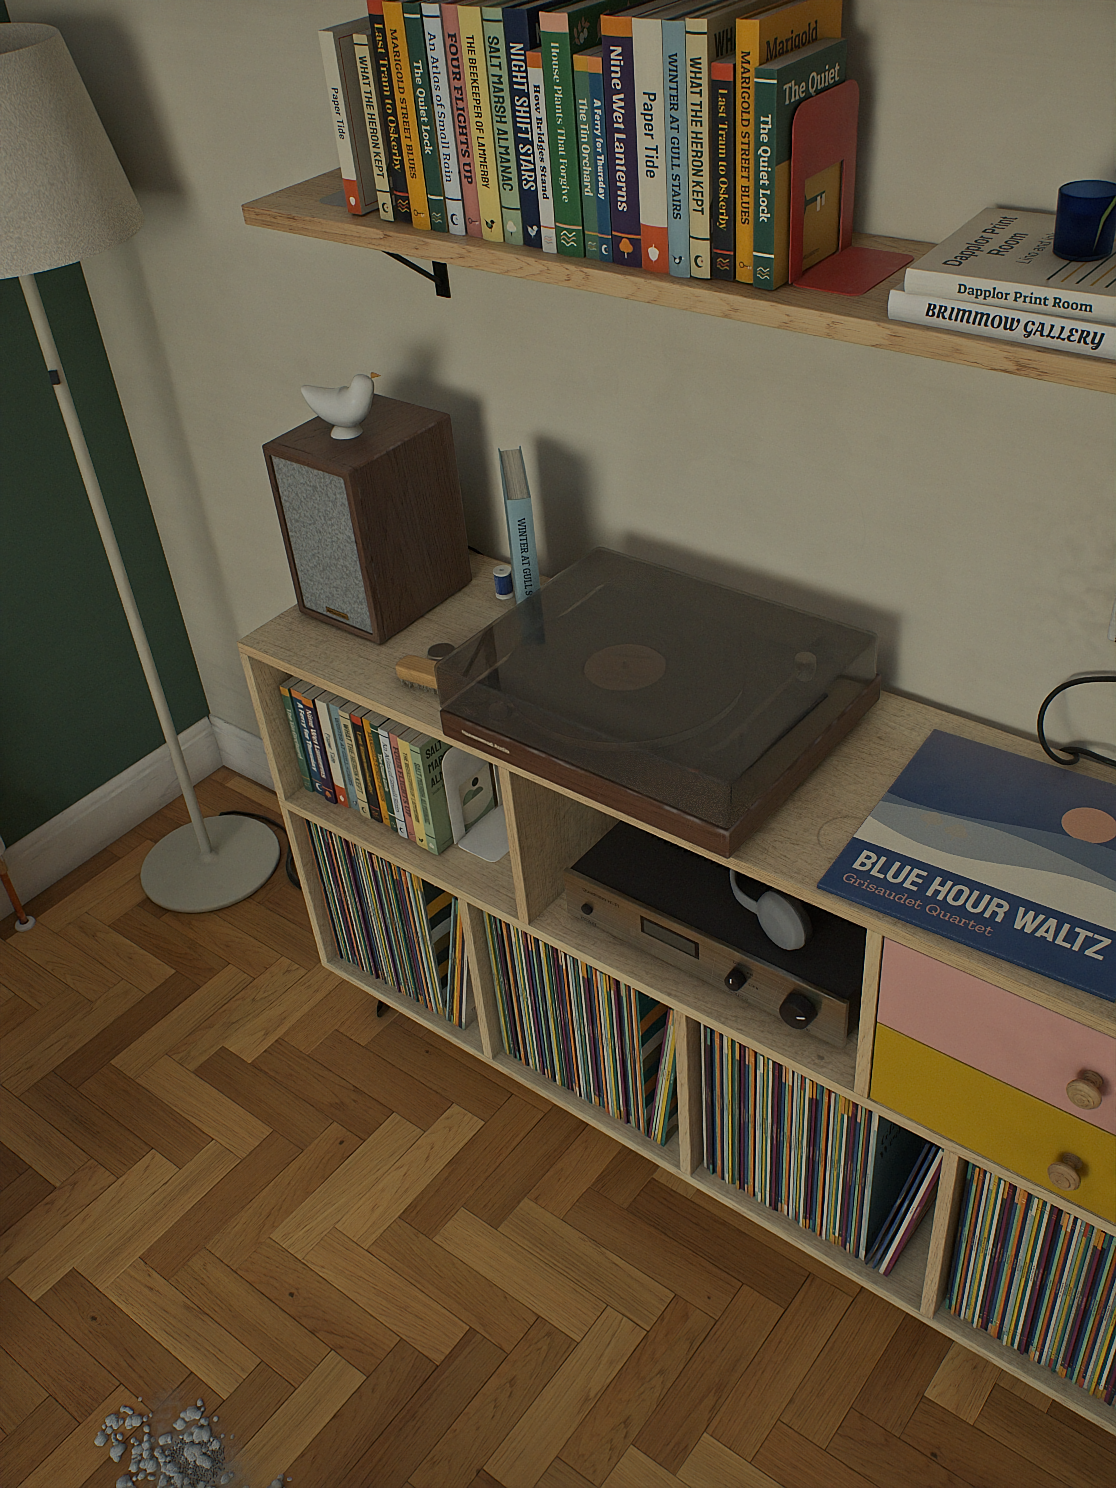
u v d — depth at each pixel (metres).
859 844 1.519
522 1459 1.809
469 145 1.488
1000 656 1.638
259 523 2.479
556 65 1.358
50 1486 1.827
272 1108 2.294
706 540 1.832
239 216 2.073
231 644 2.775
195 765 2.988
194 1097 2.325
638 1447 1.810
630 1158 2.164
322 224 1.650
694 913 1.743
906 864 1.489
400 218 1.606
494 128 1.455
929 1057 1.498
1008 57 1.282
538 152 1.428
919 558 1.636
